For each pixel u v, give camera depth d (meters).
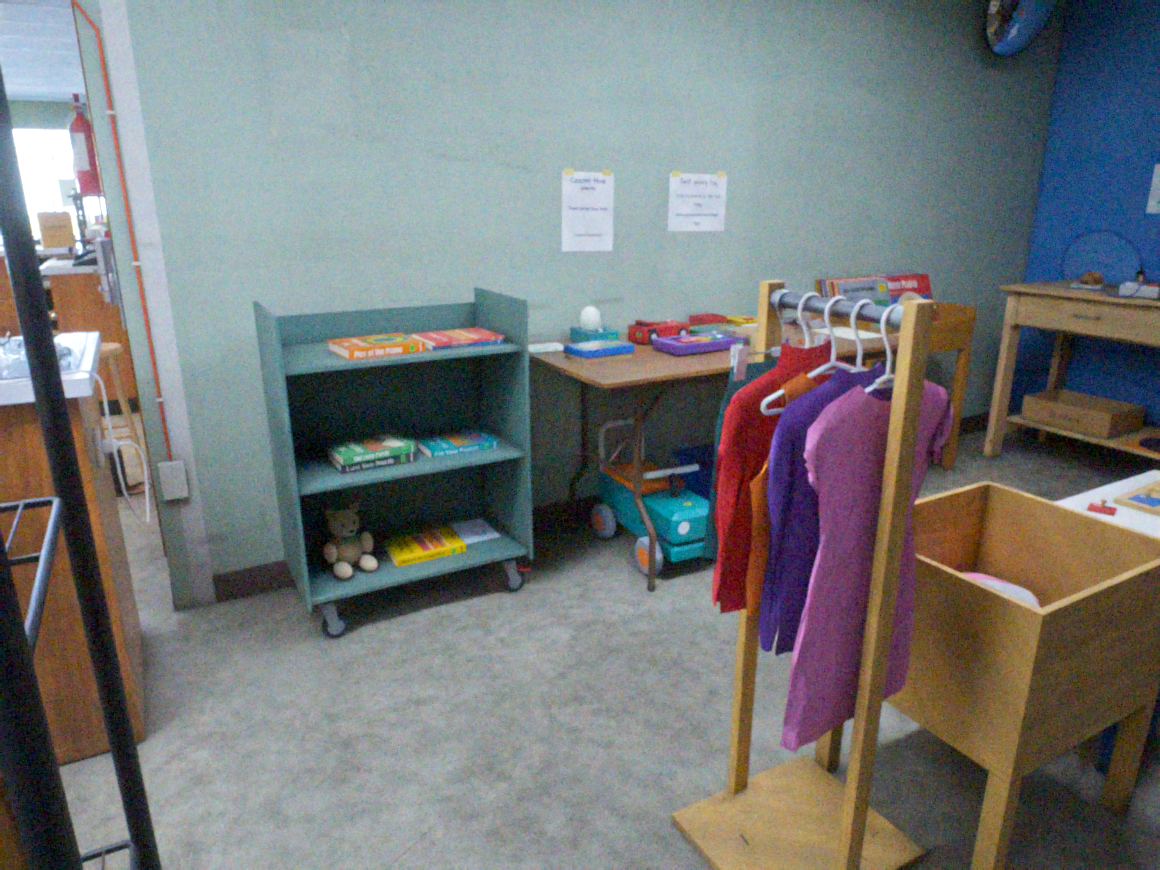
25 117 9.572
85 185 3.307
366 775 1.794
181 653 2.275
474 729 1.949
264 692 2.095
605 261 2.950
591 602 2.558
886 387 1.285
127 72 2.086
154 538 3.043
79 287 4.503
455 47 2.485
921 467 1.293
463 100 2.540
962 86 3.641
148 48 2.095
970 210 3.890
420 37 2.426
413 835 1.624
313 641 2.336
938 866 1.543
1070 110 3.911
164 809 1.692
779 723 1.968
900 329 1.153
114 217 2.156
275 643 2.326
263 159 2.300
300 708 2.030
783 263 3.381
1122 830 1.625
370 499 2.658
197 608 2.524
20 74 7.522
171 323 2.292
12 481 1.627
